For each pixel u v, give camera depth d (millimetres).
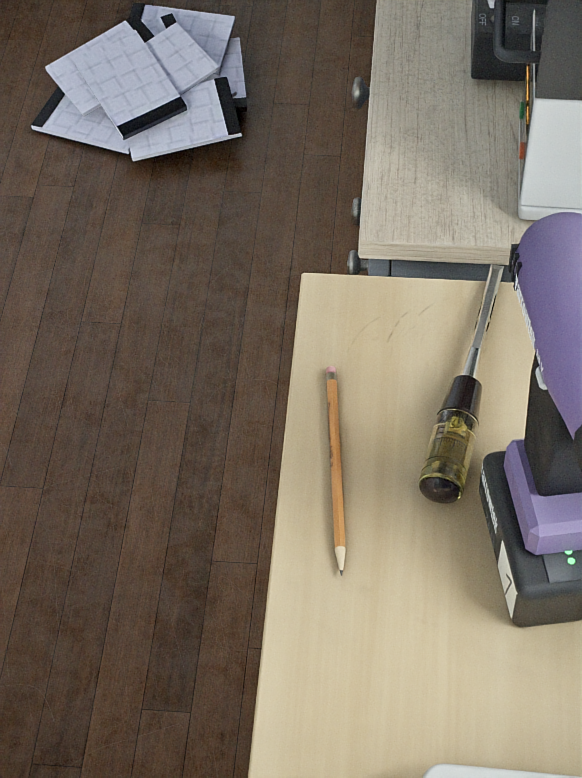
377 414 1029
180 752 1694
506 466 930
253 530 1880
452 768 836
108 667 1763
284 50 2472
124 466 1946
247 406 2005
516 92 1299
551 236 813
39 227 2223
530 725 882
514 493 915
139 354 2065
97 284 2149
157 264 2172
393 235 1192
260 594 1822
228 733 1708
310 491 990
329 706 892
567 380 767
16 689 1747
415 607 933
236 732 1708
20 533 1884
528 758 869
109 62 2325
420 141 1261
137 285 2147
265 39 2491
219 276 2155
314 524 973
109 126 2331
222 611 1808
